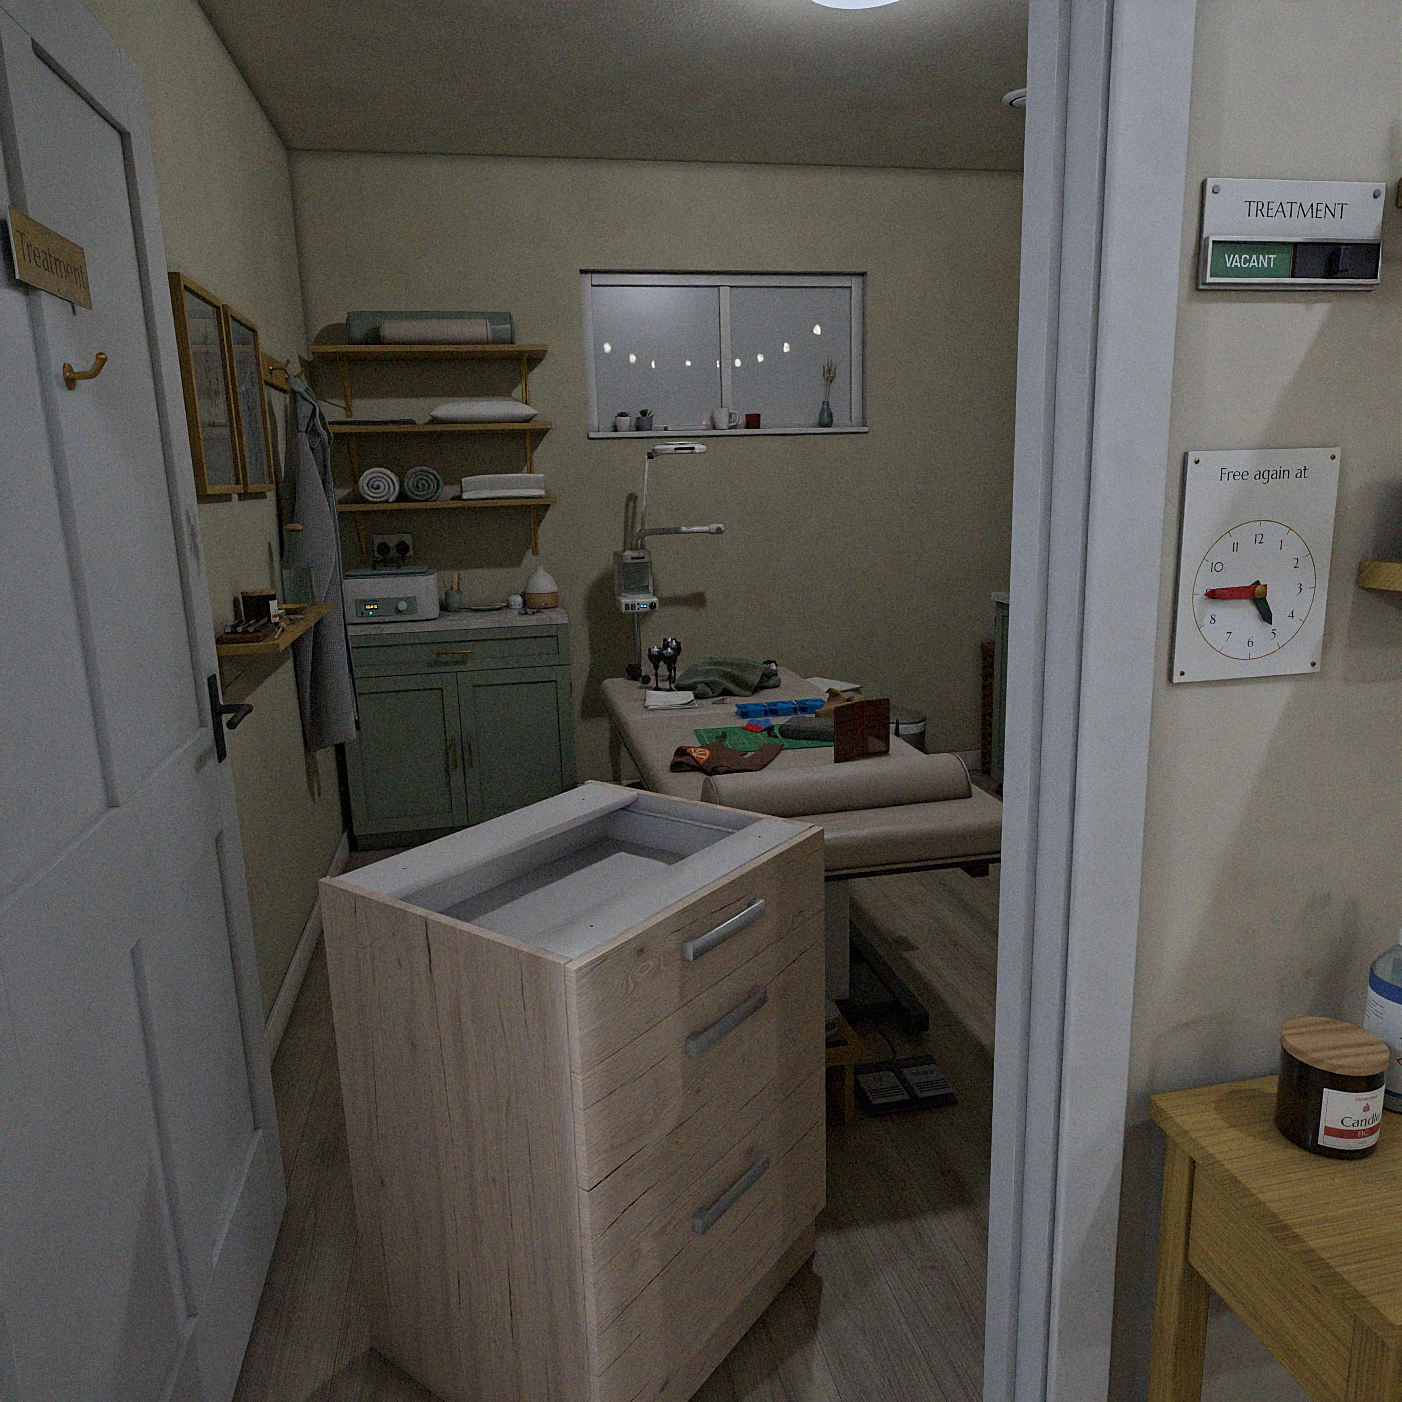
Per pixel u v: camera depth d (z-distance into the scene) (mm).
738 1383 1630
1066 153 862
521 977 1307
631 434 4260
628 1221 1386
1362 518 936
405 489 3904
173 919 1544
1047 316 888
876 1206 2012
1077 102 842
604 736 4511
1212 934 994
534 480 4018
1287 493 909
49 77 1302
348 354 3808
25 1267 998
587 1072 1287
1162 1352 1028
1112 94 806
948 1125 2253
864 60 3143
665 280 4235
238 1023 1854
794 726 2816
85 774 1259
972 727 4861
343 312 3969
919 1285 1815
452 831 4106
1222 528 903
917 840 2115
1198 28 816
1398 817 1011
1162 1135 1031
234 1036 1822
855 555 4577
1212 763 956
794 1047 1710
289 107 3394
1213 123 834
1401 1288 757
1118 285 831
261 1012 1965
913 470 4552
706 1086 1507
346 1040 1584
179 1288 1457
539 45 2966
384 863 1605
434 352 3823
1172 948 988
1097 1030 973
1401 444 929
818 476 4472
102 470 1387
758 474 4417
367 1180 1625
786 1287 1819
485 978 1351
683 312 4300
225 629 2354
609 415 4323
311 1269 1893
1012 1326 1103
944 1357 1666
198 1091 1603
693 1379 1606
